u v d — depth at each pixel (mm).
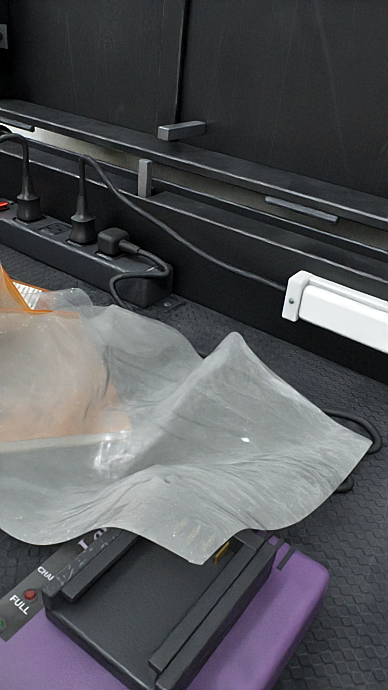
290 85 613
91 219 670
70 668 267
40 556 367
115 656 262
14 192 780
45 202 750
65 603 282
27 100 855
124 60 726
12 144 791
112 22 715
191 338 597
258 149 663
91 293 661
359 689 312
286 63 606
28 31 802
